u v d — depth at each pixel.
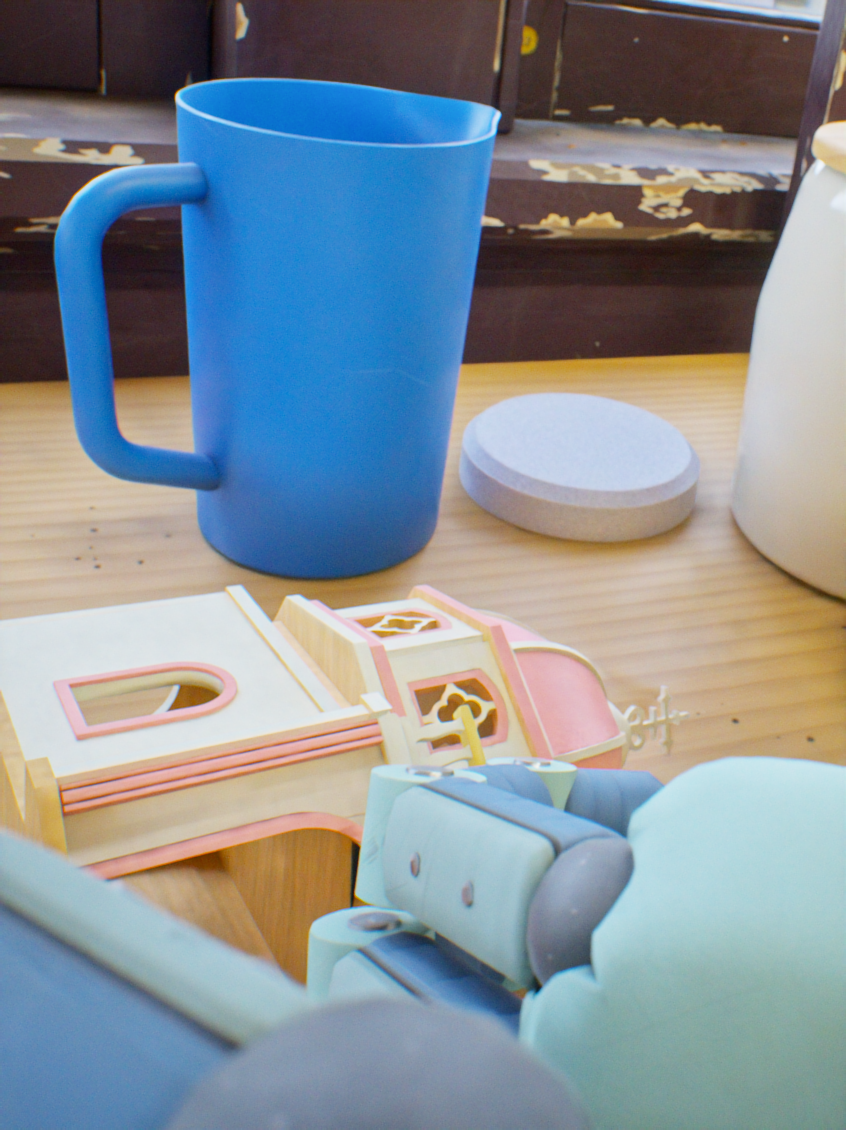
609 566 0.422
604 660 0.369
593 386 0.579
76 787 0.163
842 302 0.392
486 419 0.475
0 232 0.488
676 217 0.623
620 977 0.081
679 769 0.326
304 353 0.347
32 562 0.368
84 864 0.159
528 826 0.099
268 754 0.180
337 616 0.234
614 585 0.411
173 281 0.554
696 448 0.530
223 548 0.385
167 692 0.322
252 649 0.232
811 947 0.079
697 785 0.091
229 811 0.173
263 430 0.359
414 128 0.413
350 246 0.335
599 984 0.083
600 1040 0.081
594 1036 0.081
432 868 0.105
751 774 0.091
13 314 0.526
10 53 0.542
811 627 0.405
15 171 0.466
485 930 0.095
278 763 0.179
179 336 0.566
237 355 0.351
